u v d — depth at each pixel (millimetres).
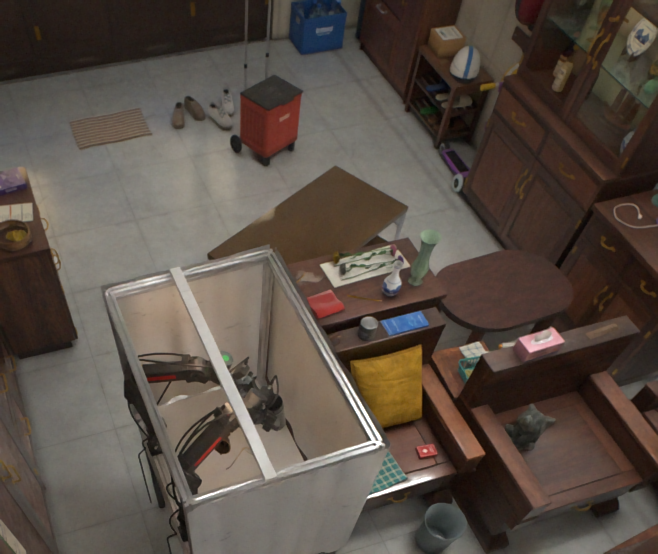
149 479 3232
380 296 2747
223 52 5108
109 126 4617
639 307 3140
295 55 5103
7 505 2138
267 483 1563
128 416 3414
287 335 2100
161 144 4532
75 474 3239
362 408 1665
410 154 4520
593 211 3199
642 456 2785
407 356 2721
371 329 2592
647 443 2759
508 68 4052
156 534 3087
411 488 2807
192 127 4632
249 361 2432
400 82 4735
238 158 4470
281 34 5188
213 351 1729
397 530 3116
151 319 2054
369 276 2802
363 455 1619
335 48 5144
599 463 2851
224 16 4964
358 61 5075
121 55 4964
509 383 2730
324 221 3506
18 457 2673
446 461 2845
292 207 3558
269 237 3439
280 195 4289
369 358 2718
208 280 1987
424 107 4650
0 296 3152
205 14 4913
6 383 2732
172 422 2426
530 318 3218
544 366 2696
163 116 4690
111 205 4216
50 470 3248
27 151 4472
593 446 2894
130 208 4204
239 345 2324
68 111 4702
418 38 4394
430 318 2718
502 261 3411
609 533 3125
